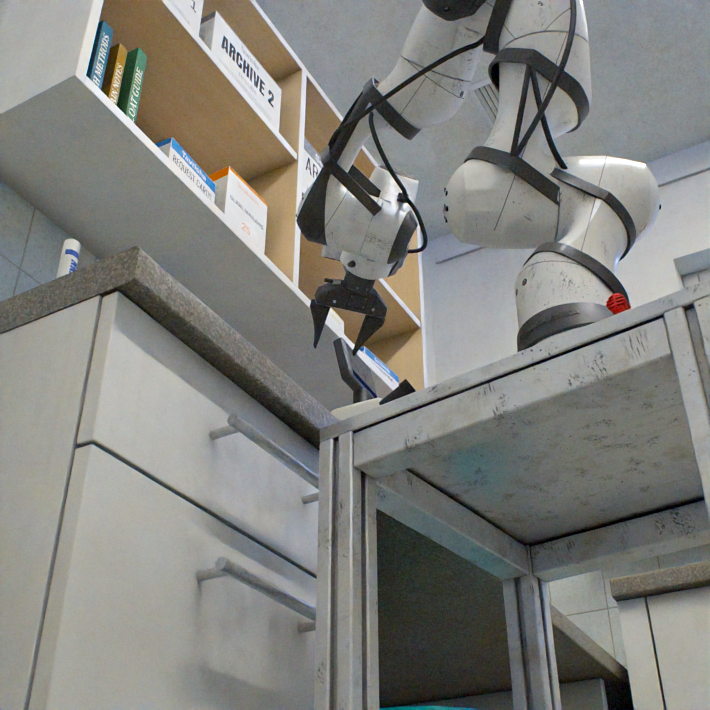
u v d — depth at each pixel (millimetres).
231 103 1885
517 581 1129
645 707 1784
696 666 1774
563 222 1099
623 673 1879
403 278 2523
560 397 780
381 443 873
